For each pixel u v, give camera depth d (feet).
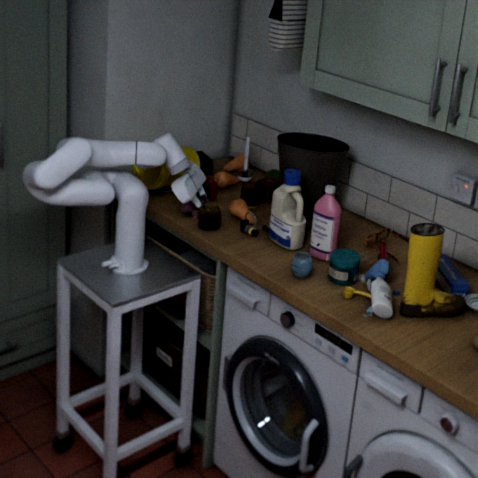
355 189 9.002
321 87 7.804
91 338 10.099
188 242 8.267
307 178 8.292
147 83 9.333
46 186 6.909
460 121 6.644
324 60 7.755
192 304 8.027
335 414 7.079
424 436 6.359
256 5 9.852
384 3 7.098
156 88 9.456
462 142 7.863
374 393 6.674
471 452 5.993
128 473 8.477
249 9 9.961
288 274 7.375
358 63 7.431
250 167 10.268
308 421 7.141
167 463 8.691
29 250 9.433
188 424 8.515
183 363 8.299
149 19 9.095
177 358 8.998
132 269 7.858
